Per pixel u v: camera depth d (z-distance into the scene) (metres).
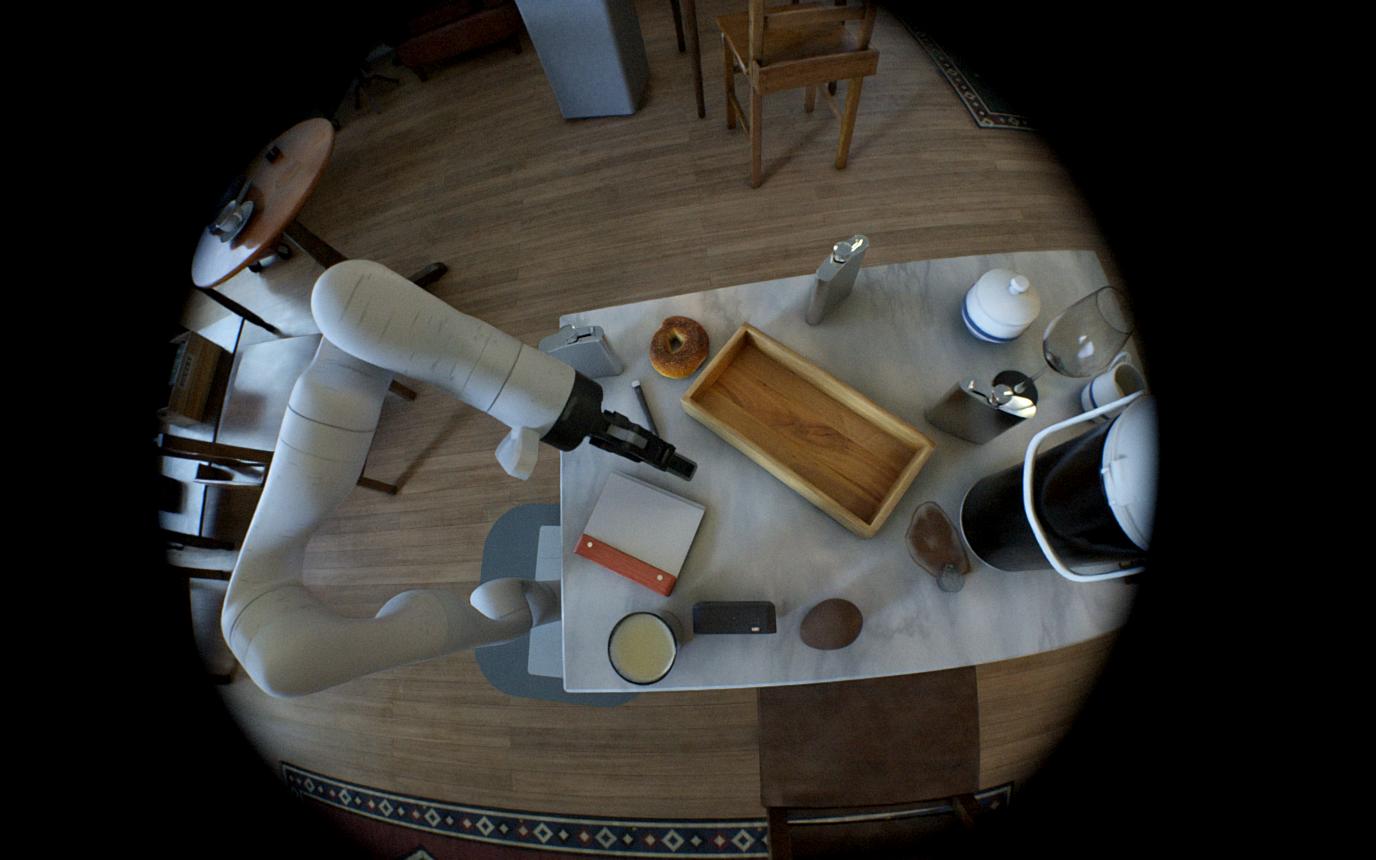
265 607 0.335
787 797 0.708
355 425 0.326
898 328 0.637
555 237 1.745
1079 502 0.326
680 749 1.163
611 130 1.874
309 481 0.316
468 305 1.732
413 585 1.443
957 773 0.663
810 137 1.662
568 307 1.635
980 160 1.498
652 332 0.711
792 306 0.678
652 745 1.178
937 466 0.574
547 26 1.500
